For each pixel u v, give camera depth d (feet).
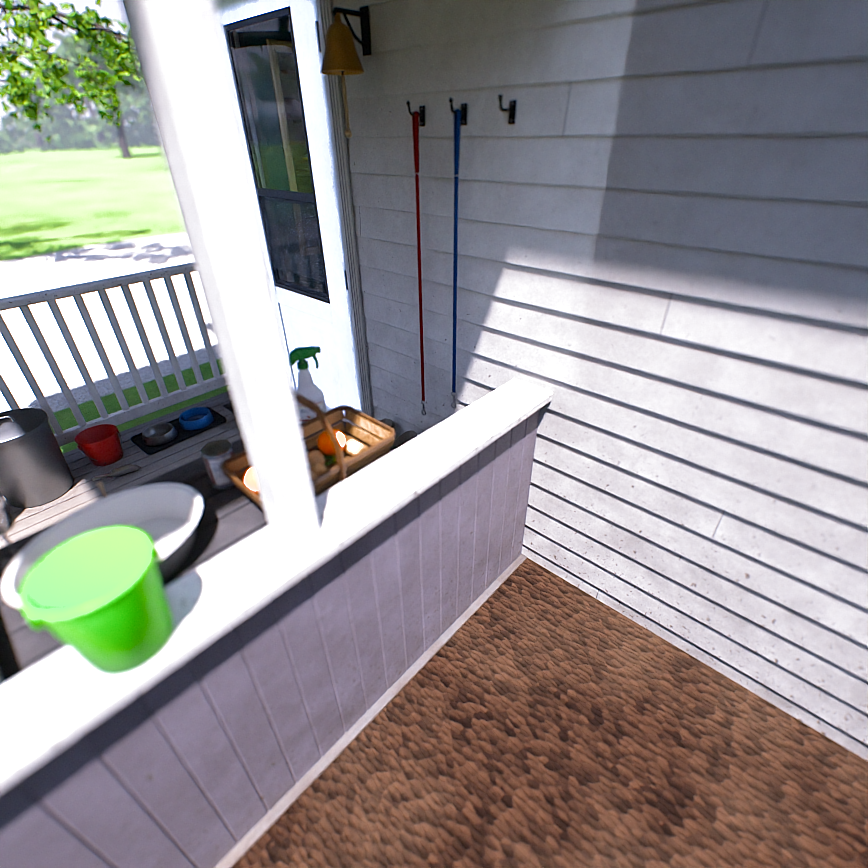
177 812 3.306
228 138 2.023
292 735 4.029
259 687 3.475
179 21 1.760
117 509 3.702
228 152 2.043
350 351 7.521
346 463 3.945
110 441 8.464
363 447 4.583
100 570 2.651
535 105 4.066
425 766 4.485
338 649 4.075
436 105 4.710
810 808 4.162
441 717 4.856
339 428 4.762
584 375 4.829
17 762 2.190
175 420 9.891
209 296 2.379
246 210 2.187
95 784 2.706
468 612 5.883
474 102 4.429
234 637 3.102
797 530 4.041
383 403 7.502
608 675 5.198
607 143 3.816
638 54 3.427
